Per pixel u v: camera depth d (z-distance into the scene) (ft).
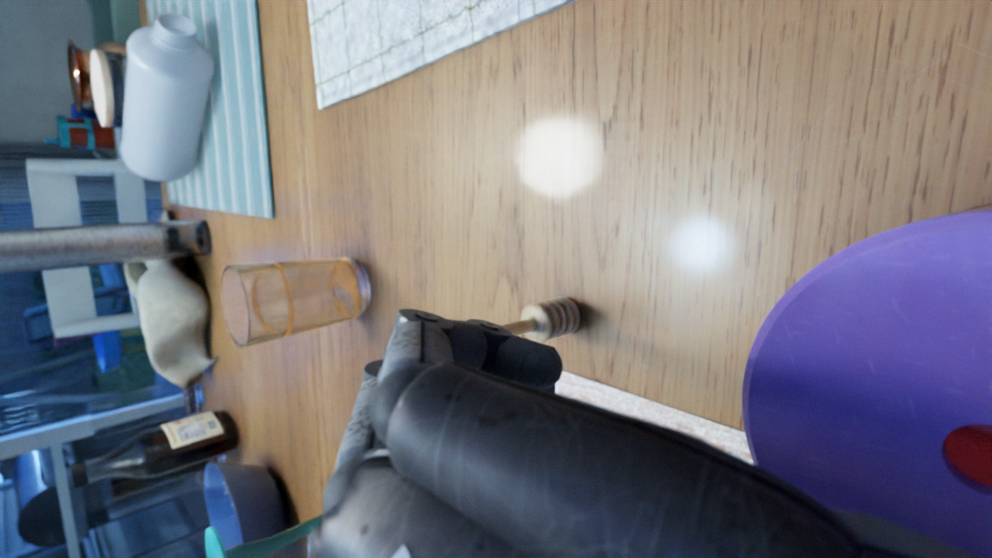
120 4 4.021
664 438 0.187
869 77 0.563
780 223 0.646
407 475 0.216
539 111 0.902
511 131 0.956
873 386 0.291
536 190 0.930
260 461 2.322
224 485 2.251
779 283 0.655
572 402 0.209
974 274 0.254
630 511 0.168
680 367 0.770
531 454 0.188
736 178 0.677
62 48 5.399
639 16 0.745
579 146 0.850
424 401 0.213
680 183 0.733
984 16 0.493
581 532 0.171
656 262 0.776
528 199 0.947
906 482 0.285
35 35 5.247
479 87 1.002
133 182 3.726
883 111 0.558
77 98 2.600
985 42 0.495
